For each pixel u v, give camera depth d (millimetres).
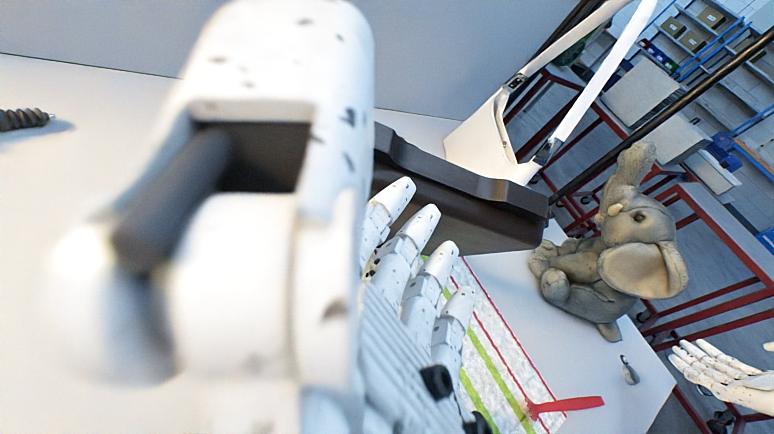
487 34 663
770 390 353
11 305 257
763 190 5242
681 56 5886
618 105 1817
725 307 1494
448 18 593
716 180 1901
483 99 843
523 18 667
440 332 139
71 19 377
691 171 1989
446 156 713
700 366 446
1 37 364
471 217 238
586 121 4846
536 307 569
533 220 258
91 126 376
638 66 1733
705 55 5639
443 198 228
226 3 430
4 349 242
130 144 386
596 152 4106
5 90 353
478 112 677
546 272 586
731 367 440
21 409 229
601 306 550
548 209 265
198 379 287
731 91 5041
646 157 480
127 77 441
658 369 637
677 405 1829
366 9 516
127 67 444
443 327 140
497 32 670
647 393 577
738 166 2022
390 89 680
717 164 1902
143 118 415
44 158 332
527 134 3265
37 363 246
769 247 4755
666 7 5553
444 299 473
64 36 388
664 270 489
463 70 722
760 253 1562
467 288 161
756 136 5255
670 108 579
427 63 662
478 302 503
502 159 551
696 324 2569
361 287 63
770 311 1412
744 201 5418
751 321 1459
